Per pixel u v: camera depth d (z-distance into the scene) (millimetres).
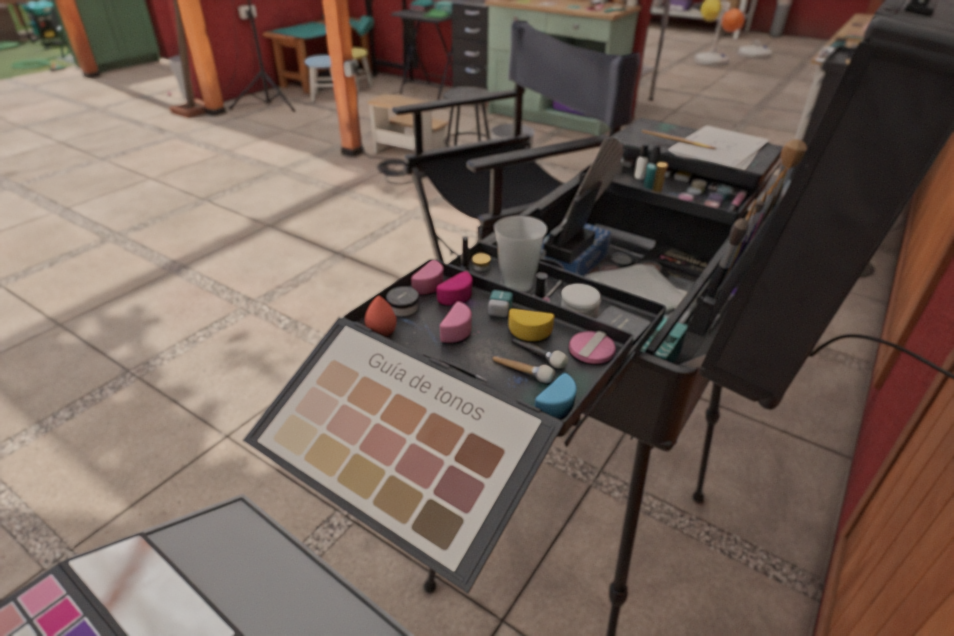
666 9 4638
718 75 5736
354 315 838
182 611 502
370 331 787
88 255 2891
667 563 1609
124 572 524
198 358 2278
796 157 1013
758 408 2088
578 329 839
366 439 702
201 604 514
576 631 1461
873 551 1160
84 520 1700
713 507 1755
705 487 1813
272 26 5023
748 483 1827
